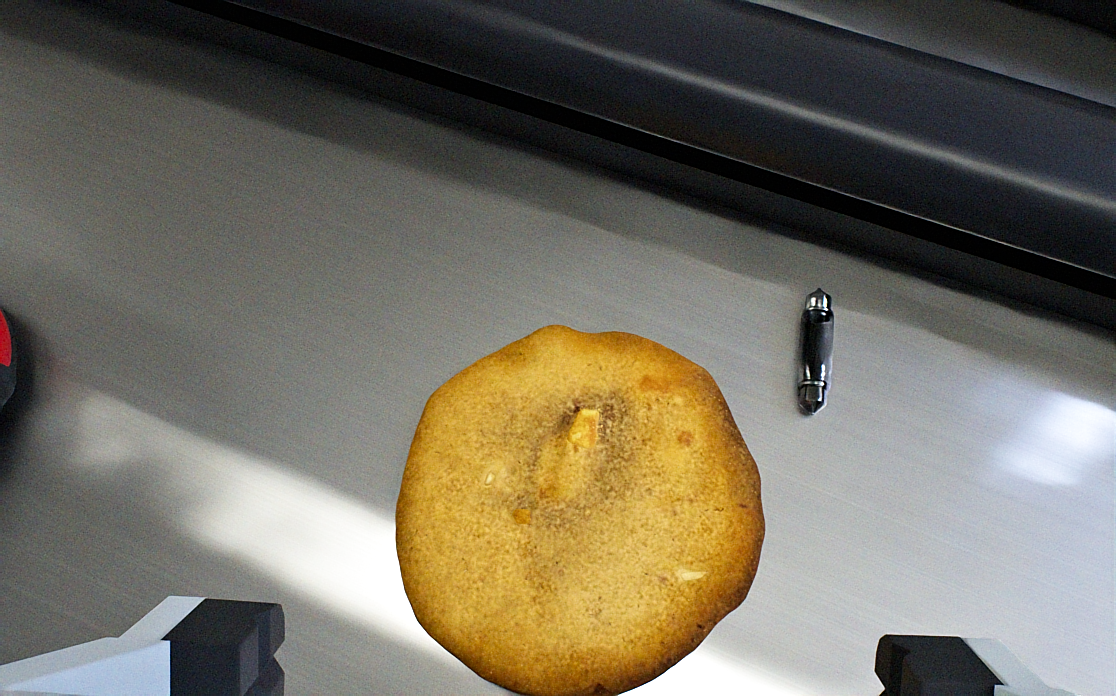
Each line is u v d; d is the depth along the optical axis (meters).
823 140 0.237
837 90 0.239
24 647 0.242
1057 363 0.260
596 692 0.228
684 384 0.248
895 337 0.263
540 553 0.234
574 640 0.227
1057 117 0.235
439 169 0.283
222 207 0.281
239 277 0.273
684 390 0.247
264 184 0.283
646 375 0.248
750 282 0.270
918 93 0.238
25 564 0.248
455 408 0.247
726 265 0.271
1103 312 0.257
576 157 0.282
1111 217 0.228
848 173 0.240
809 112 0.237
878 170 0.237
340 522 0.250
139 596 0.245
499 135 0.287
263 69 0.296
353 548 0.248
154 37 0.300
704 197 0.277
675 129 0.247
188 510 0.252
